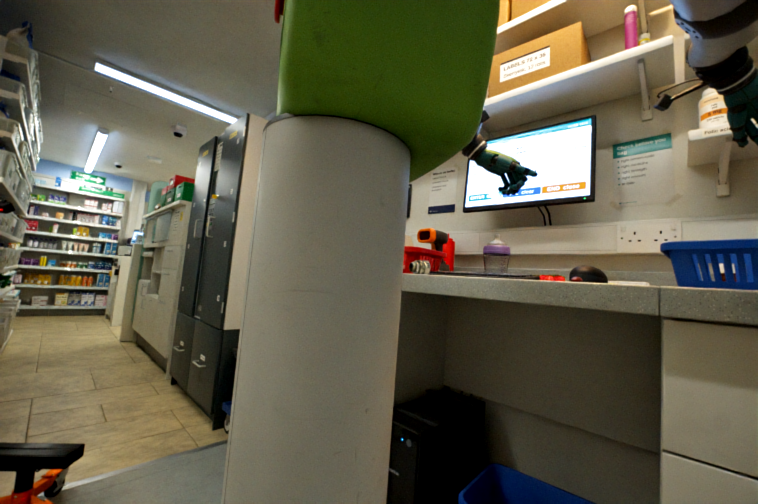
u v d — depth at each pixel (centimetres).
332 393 24.2
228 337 181.8
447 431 93.9
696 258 59.1
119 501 116.4
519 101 108.6
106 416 179.8
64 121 333.7
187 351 213.2
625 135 101.0
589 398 93.9
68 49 216.0
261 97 262.0
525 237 114.4
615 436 88.5
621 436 87.6
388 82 24.4
